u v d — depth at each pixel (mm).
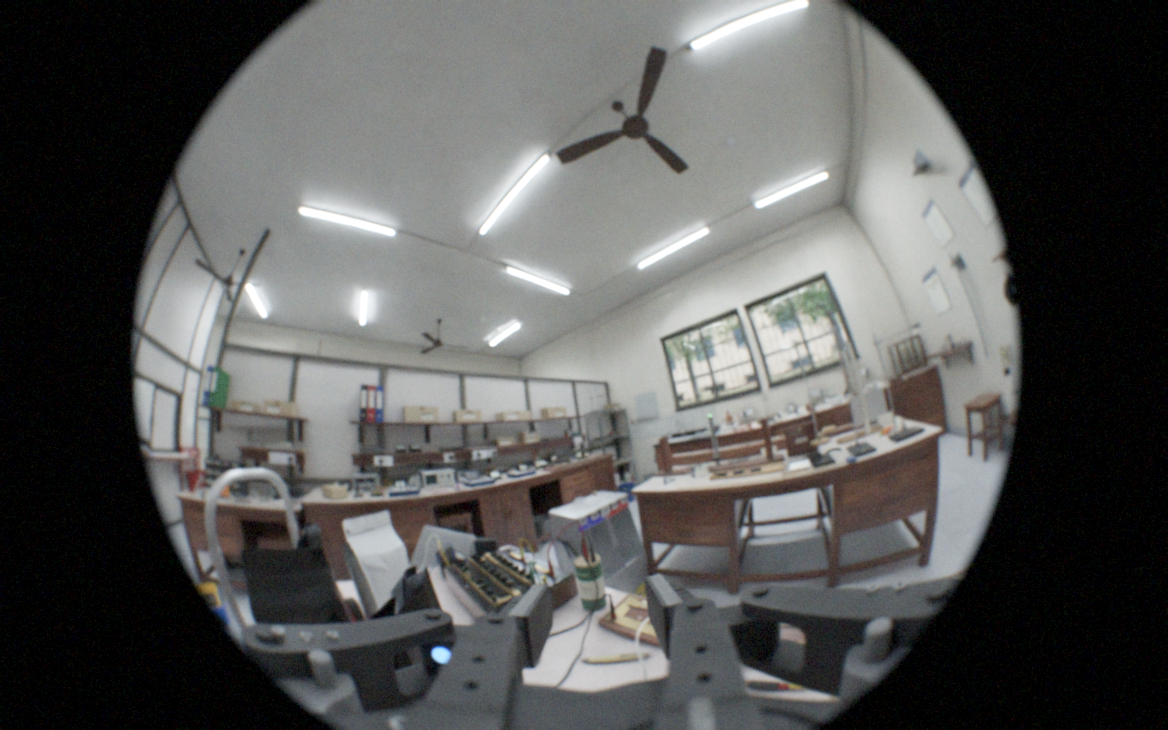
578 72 1069
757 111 1208
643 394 4405
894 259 1346
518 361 7334
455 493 1772
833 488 716
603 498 1378
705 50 787
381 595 274
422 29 479
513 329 5358
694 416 3692
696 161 1902
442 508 2123
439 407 2569
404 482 1657
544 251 3137
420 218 2136
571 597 480
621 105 1329
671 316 4188
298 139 708
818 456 923
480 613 359
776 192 2142
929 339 1003
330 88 528
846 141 1088
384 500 1337
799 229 2590
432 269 2986
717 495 1166
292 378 1402
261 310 2121
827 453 895
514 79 1062
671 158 1463
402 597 184
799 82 751
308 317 2974
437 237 2475
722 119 1387
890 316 1620
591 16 629
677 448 3236
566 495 2624
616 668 222
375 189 1589
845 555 665
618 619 356
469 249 2812
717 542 1086
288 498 403
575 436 3599
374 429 1955
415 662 98
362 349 4192
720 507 1133
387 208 1853
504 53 843
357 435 1803
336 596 132
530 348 6683
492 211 2328
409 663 108
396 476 1776
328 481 1415
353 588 361
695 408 3706
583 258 3403
